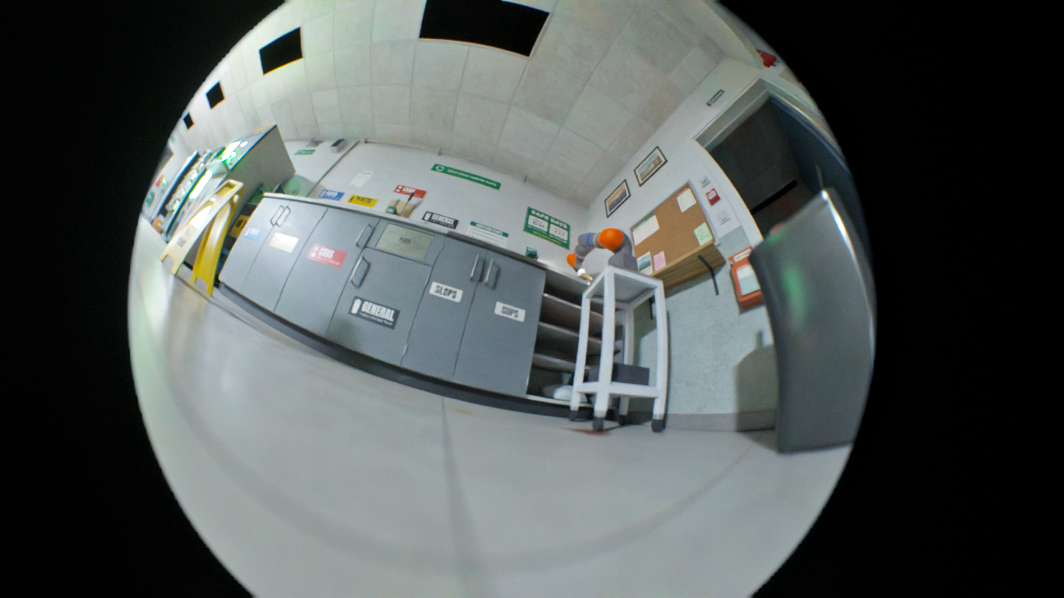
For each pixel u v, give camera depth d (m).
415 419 0.421
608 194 2.211
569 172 2.280
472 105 1.634
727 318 0.708
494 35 0.813
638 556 0.062
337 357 0.953
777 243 0.185
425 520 0.104
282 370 0.289
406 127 1.914
